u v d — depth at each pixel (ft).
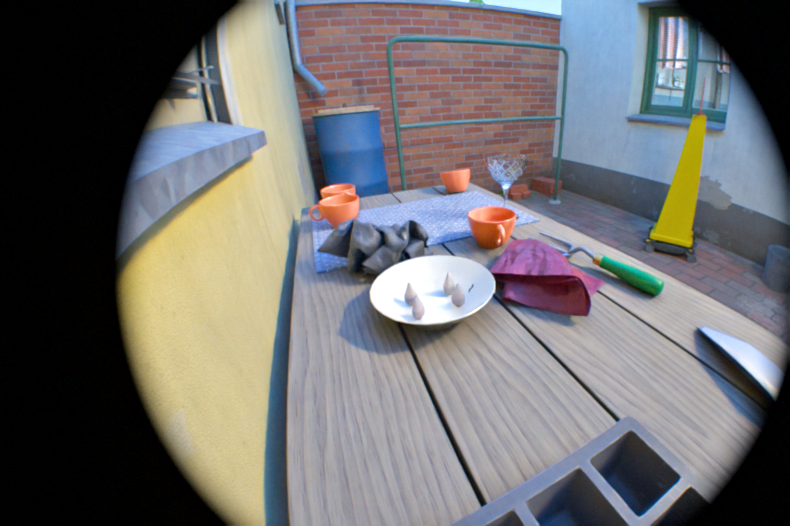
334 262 1.818
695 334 1.140
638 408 0.878
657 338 1.140
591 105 10.583
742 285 6.003
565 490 0.614
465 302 1.396
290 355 1.149
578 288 1.247
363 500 0.689
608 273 1.596
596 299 1.394
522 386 0.987
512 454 0.787
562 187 13.142
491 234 1.812
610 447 0.642
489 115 11.211
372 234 1.536
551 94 11.864
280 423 1.115
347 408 0.934
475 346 1.161
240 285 1.091
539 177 13.041
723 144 6.903
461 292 1.328
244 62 1.788
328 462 0.776
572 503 0.627
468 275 1.484
